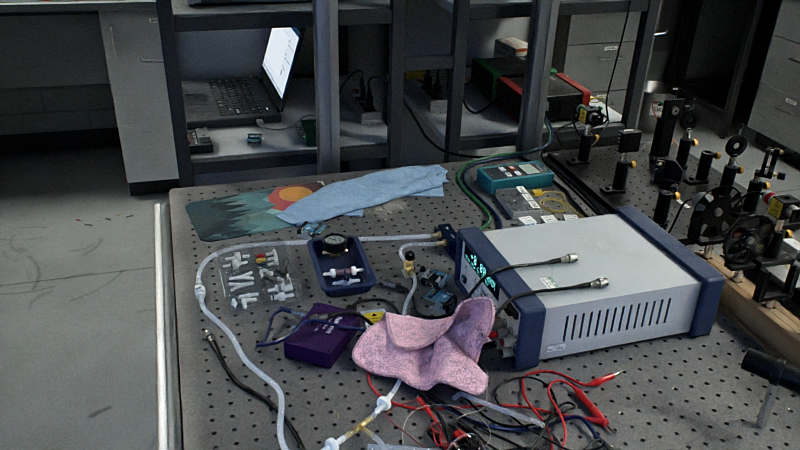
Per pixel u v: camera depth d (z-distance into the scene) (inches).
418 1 89.08
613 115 79.64
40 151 154.35
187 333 44.61
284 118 76.24
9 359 96.89
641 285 43.32
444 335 42.43
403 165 98.98
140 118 128.81
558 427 38.59
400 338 42.72
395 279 50.39
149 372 95.25
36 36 143.03
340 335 43.01
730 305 47.74
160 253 53.41
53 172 145.83
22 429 86.24
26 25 141.69
